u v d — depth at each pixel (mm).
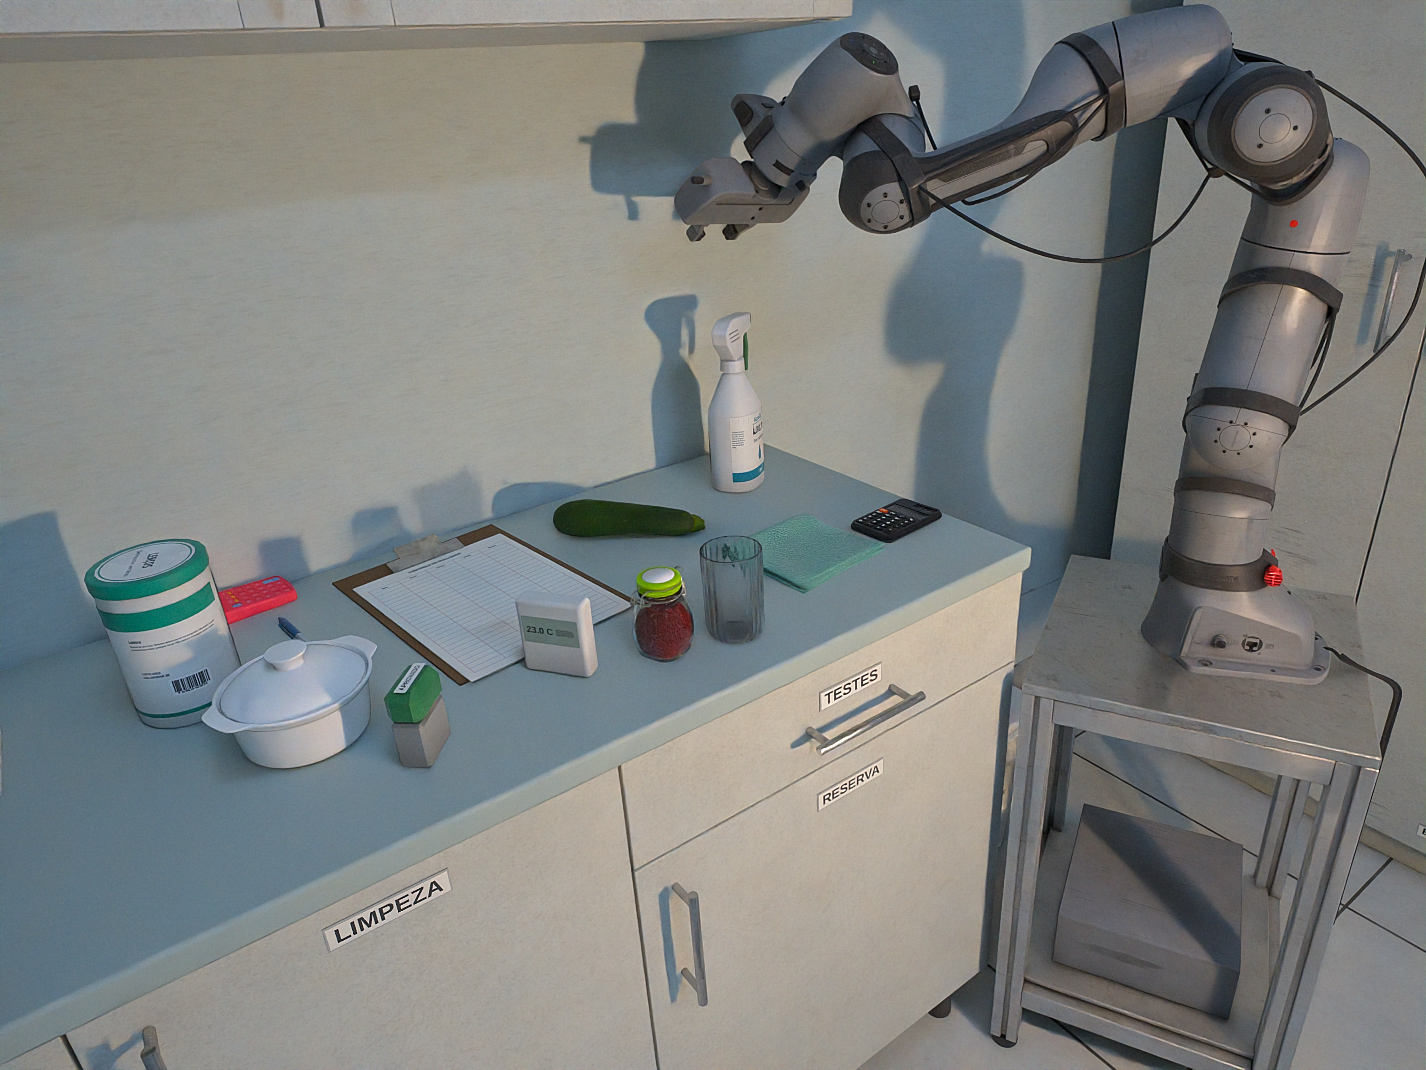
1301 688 1171
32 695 990
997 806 1354
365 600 1132
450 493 1303
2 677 1027
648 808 939
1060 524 2233
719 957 1083
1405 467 1545
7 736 925
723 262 1446
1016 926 1395
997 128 1013
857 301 1633
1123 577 1453
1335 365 1586
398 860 760
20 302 962
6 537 1018
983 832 1353
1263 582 1190
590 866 918
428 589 1145
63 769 871
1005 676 1255
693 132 1347
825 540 1196
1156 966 1377
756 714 989
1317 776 1089
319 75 1054
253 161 1043
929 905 1329
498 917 869
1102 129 1031
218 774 850
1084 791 2018
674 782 949
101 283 997
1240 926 1382
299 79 1044
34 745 908
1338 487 1639
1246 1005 1377
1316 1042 1475
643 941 998
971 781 1289
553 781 828
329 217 1105
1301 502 1697
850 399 1697
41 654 1073
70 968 662
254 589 1154
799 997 1207
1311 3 1465
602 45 1230
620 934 973
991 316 1852
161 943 677
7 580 1031
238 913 699
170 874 740
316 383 1155
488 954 876
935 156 1027
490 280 1241
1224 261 1685
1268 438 1041
